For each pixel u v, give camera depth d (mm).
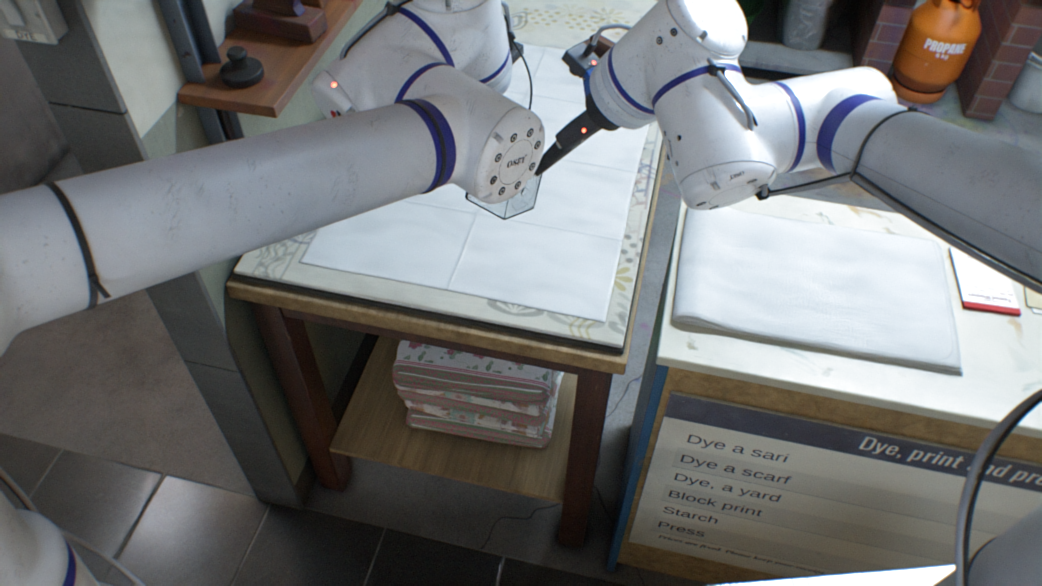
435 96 735
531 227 1447
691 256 1318
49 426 2111
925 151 671
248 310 1493
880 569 1525
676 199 2718
